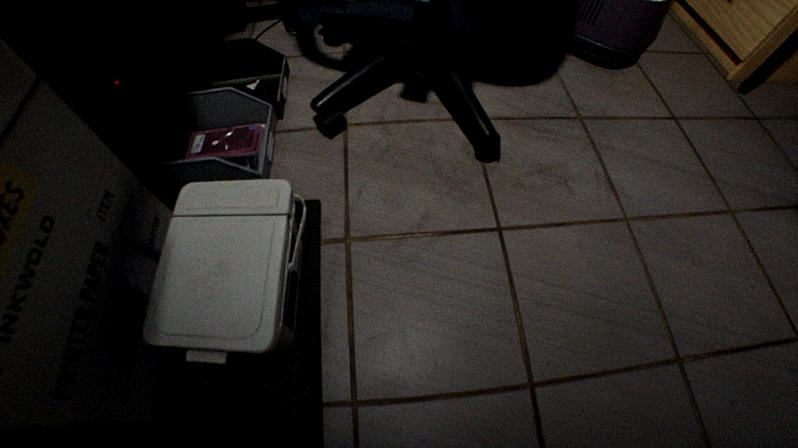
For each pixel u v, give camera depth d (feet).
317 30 3.402
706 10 3.087
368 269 2.190
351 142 2.661
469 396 1.825
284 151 2.645
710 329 1.913
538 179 2.469
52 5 2.481
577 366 1.865
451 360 1.921
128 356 1.645
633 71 3.062
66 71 2.655
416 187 2.457
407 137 2.671
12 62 1.082
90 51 2.928
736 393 1.729
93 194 1.497
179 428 1.747
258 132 2.715
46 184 1.234
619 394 1.778
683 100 2.875
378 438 1.740
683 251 2.170
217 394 1.836
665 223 2.277
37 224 1.186
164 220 2.106
